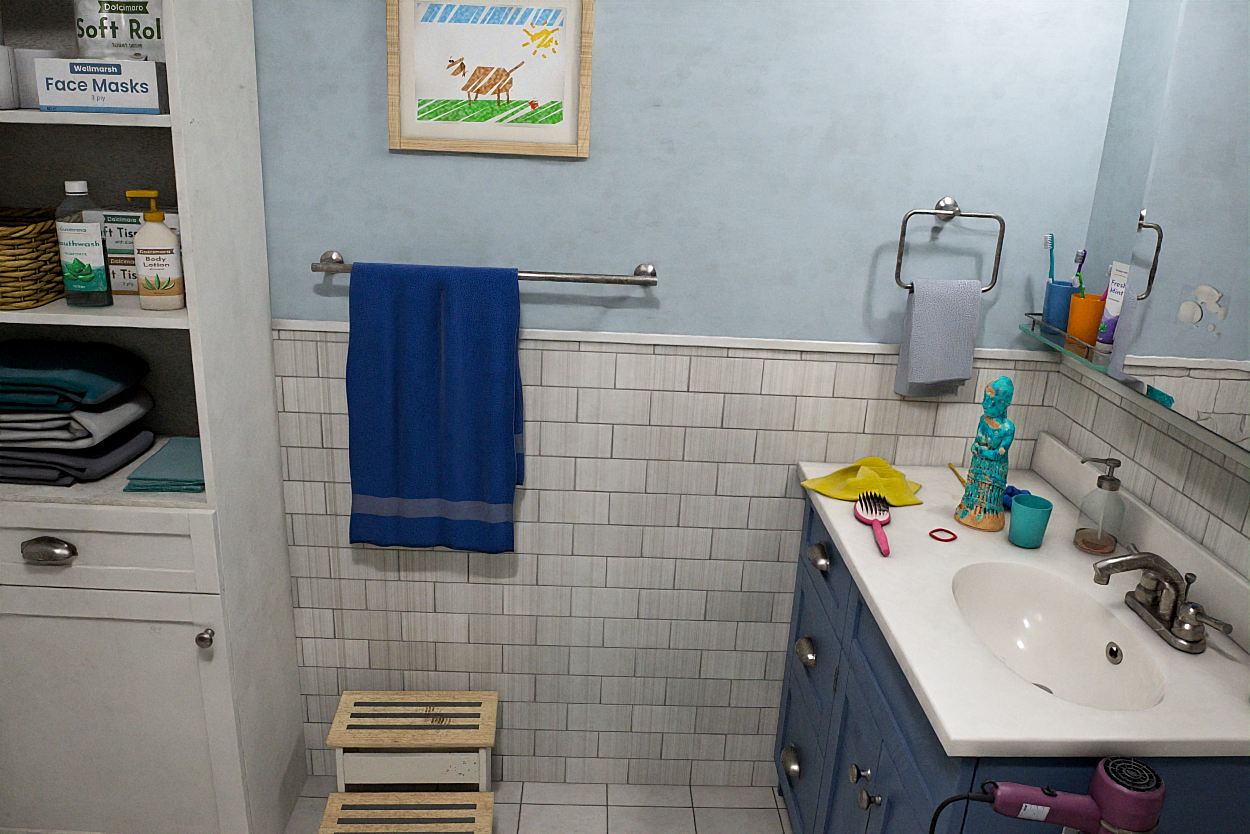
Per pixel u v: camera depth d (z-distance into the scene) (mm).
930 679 1203
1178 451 1508
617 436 1935
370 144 1741
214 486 1579
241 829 1787
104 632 1649
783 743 2105
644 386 1902
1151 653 1289
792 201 1797
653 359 1885
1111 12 1700
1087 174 1795
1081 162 1787
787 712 2078
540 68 1699
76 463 1611
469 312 1767
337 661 2088
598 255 1820
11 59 1445
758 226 1811
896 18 1695
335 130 1731
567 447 1939
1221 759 1122
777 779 2226
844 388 1915
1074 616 1471
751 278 1843
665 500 1984
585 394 1904
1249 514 1332
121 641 1656
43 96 1391
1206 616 1260
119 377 1686
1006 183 1797
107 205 1747
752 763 2208
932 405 1932
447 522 1898
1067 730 1109
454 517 1893
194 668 1677
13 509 1560
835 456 1963
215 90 1507
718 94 1731
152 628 1649
